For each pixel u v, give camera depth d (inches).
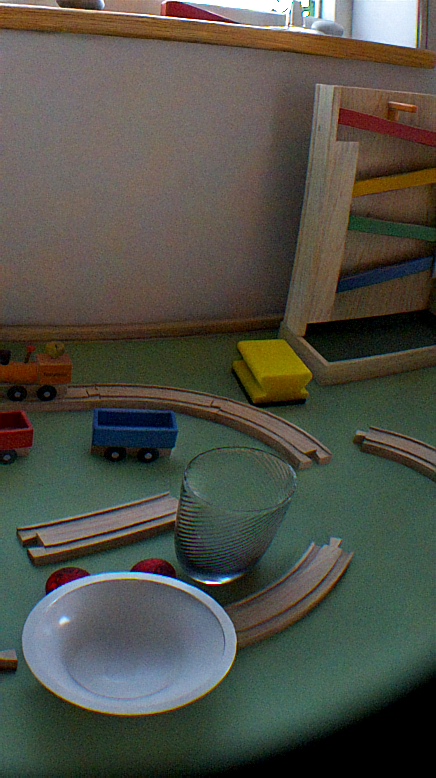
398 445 19.85
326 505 17.38
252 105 33.51
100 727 8.57
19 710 9.13
